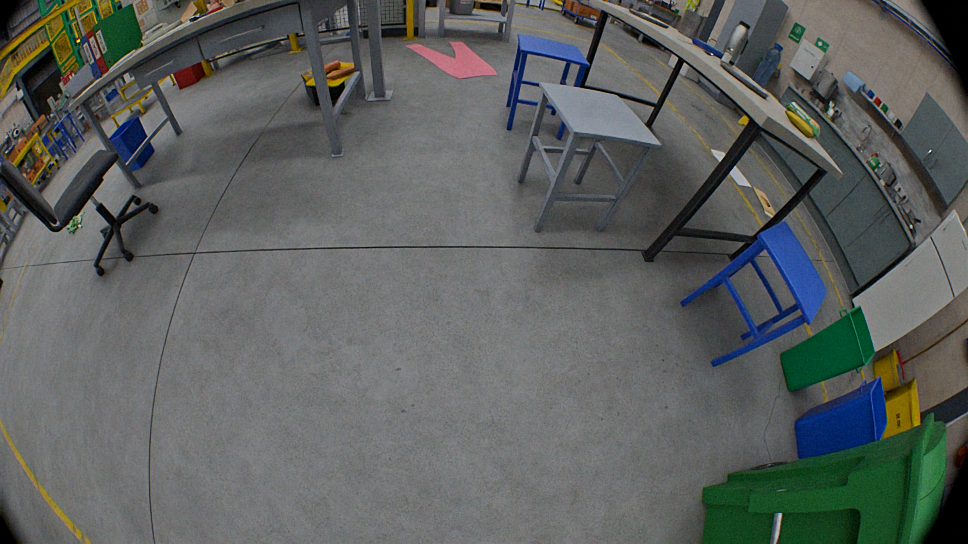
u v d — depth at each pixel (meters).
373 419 0.724
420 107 1.515
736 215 1.370
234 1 0.484
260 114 1.462
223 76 1.930
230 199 1.076
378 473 0.649
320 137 1.324
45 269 0.657
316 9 0.749
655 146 0.749
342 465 0.646
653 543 0.548
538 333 0.897
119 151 0.989
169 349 0.707
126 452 0.458
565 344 0.885
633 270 1.057
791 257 0.584
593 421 0.764
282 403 0.706
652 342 0.907
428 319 0.890
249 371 0.735
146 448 0.503
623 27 4.584
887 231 0.744
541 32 2.841
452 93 1.634
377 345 0.833
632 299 0.989
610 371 0.847
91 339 0.611
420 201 1.132
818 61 1.120
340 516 0.569
